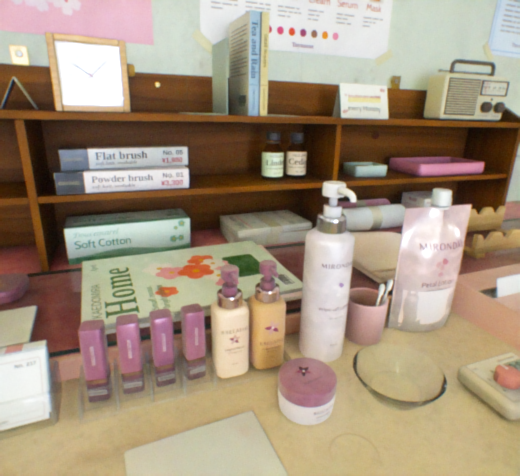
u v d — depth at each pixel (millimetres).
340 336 400
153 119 527
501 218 771
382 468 286
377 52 789
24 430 309
